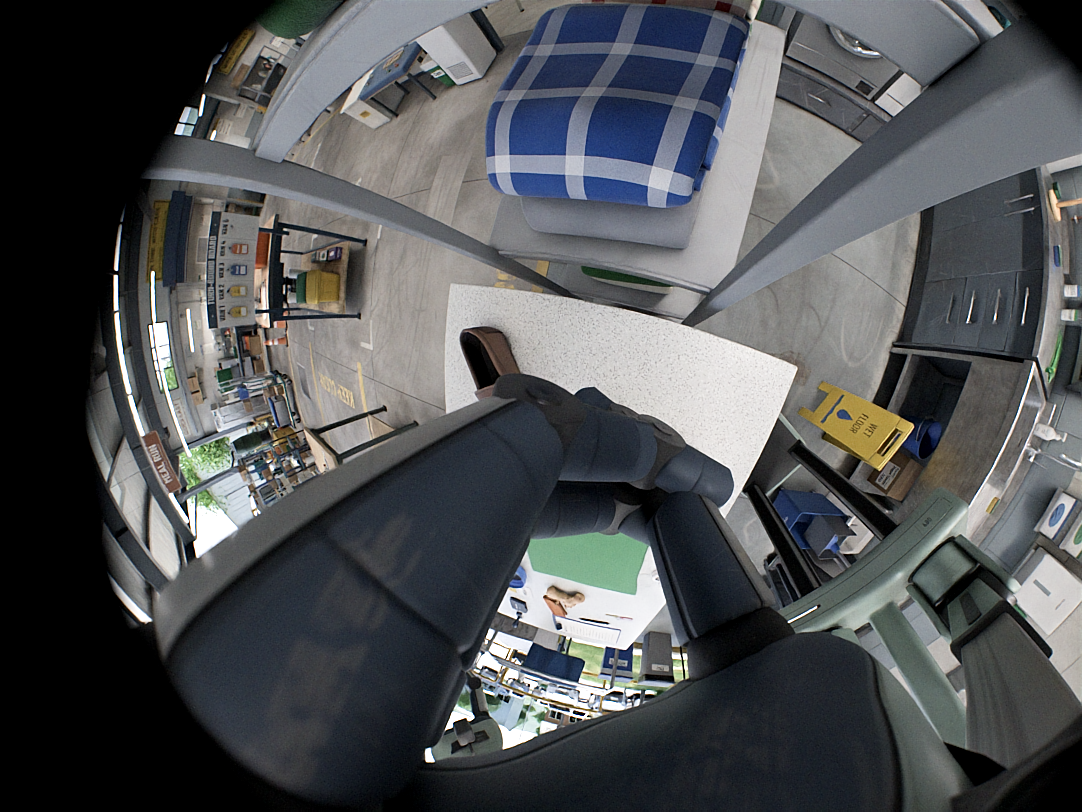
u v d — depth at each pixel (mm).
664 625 2257
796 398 1216
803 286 1000
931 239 642
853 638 253
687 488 55
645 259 324
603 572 552
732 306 1083
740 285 212
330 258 766
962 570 143
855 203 54
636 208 235
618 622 683
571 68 90
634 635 726
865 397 1165
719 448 403
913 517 271
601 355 363
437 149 722
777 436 1032
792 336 1101
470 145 747
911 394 933
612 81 100
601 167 161
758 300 1057
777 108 593
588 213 250
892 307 945
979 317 427
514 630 1053
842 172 52
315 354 1362
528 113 113
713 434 395
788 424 1011
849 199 54
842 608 282
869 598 256
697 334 341
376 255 1000
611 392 383
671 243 281
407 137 617
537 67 84
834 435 967
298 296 715
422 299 1140
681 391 374
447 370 390
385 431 1319
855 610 268
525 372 381
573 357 367
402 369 1335
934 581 181
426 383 1359
